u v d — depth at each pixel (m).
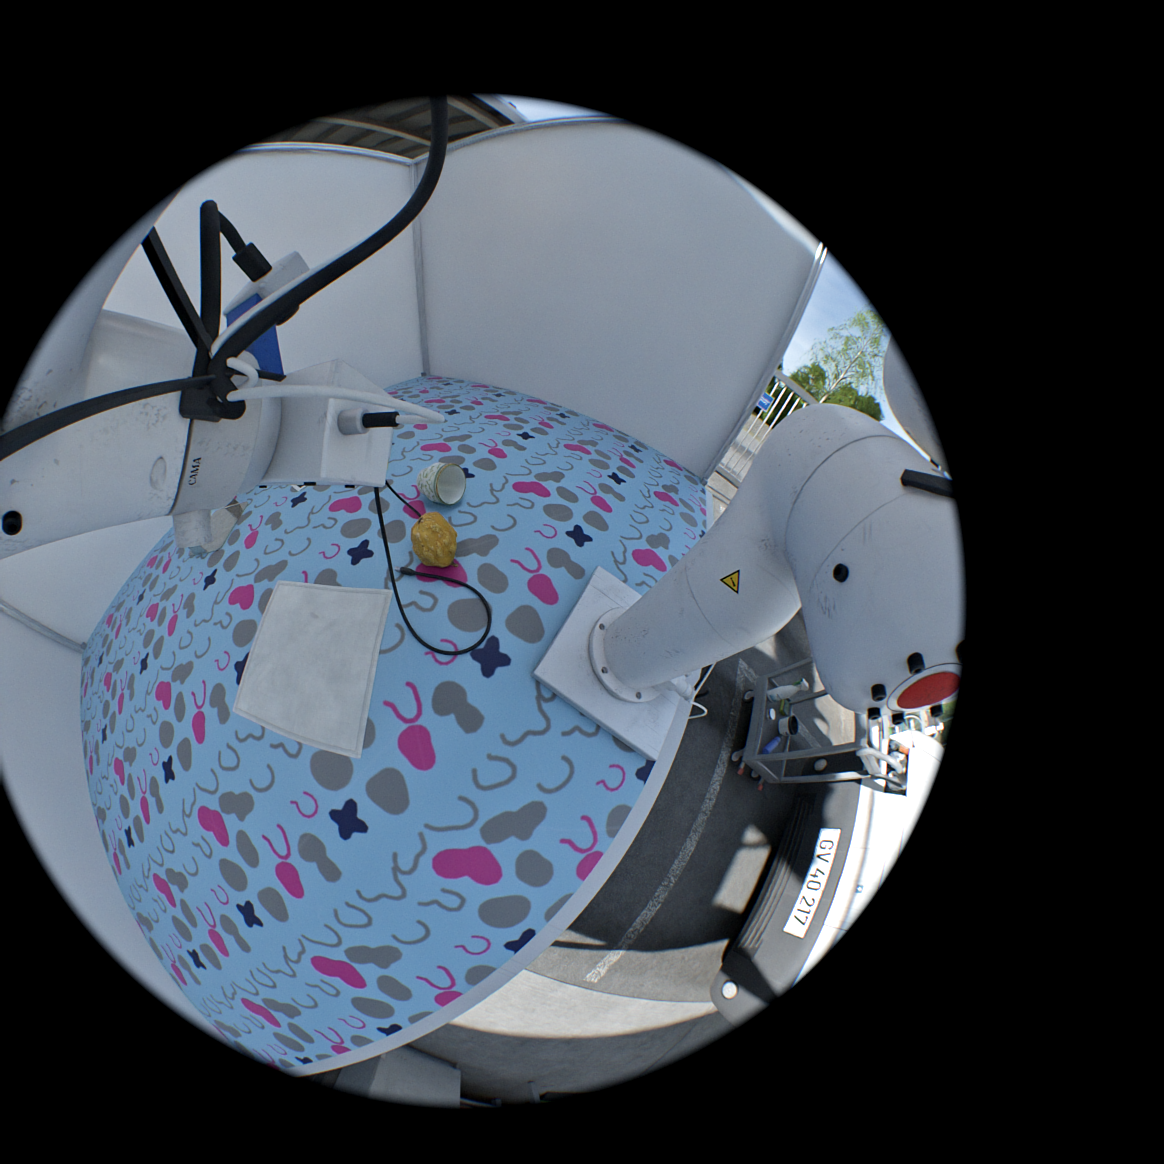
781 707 0.742
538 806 0.211
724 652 0.128
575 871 0.169
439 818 0.206
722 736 0.905
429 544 0.305
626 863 0.667
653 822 0.751
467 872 0.176
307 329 0.433
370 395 0.052
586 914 0.554
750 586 0.096
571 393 0.644
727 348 0.239
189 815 0.155
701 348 0.288
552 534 0.388
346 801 0.209
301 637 0.299
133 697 0.218
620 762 0.228
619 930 0.469
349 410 0.076
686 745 0.917
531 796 0.217
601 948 0.426
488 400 0.697
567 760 0.234
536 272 0.362
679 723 0.245
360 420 0.077
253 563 0.365
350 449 0.092
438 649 0.293
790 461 0.051
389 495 0.435
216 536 0.406
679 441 0.521
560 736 0.248
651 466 0.535
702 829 0.672
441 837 0.196
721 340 0.235
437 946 0.123
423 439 0.545
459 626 0.312
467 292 0.507
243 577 0.350
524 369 0.669
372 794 0.215
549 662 0.272
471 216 0.246
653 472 0.519
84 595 0.223
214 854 0.137
